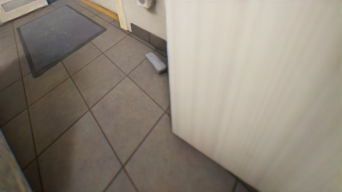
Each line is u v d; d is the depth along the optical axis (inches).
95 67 28.82
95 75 27.17
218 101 10.70
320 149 7.88
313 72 6.54
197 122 13.39
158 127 18.42
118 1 34.16
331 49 5.85
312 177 8.93
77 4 58.69
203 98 11.50
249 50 7.76
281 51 6.91
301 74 6.84
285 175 10.10
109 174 15.70
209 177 14.19
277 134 9.03
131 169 15.70
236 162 12.64
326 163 8.03
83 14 49.78
